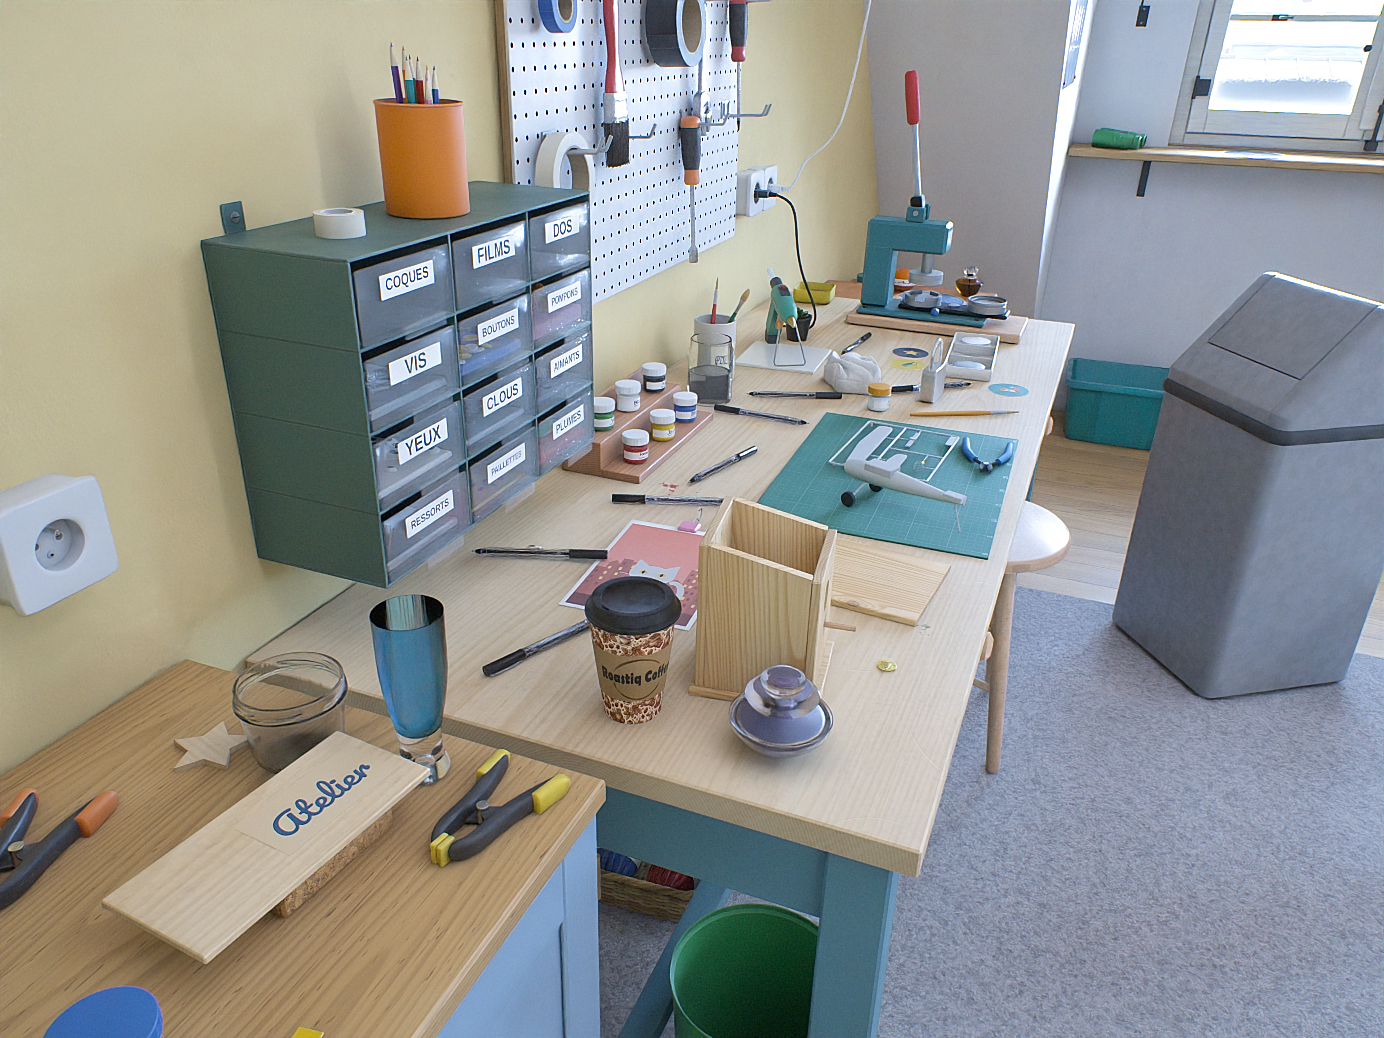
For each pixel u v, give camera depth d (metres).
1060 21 2.549
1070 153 3.433
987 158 2.977
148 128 0.815
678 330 1.906
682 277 1.877
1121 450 3.598
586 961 0.851
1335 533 2.132
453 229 0.954
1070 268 3.758
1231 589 2.148
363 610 1.098
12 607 0.783
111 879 0.704
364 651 1.029
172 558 0.913
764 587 0.913
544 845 0.740
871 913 0.871
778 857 0.909
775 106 2.179
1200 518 2.213
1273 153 3.363
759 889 0.932
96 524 0.790
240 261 0.870
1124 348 3.797
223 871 0.659
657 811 0.942
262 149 0.923
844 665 1.027
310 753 0.763
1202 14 3.350
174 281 0.862
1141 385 3.759
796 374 1.865
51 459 0.790
